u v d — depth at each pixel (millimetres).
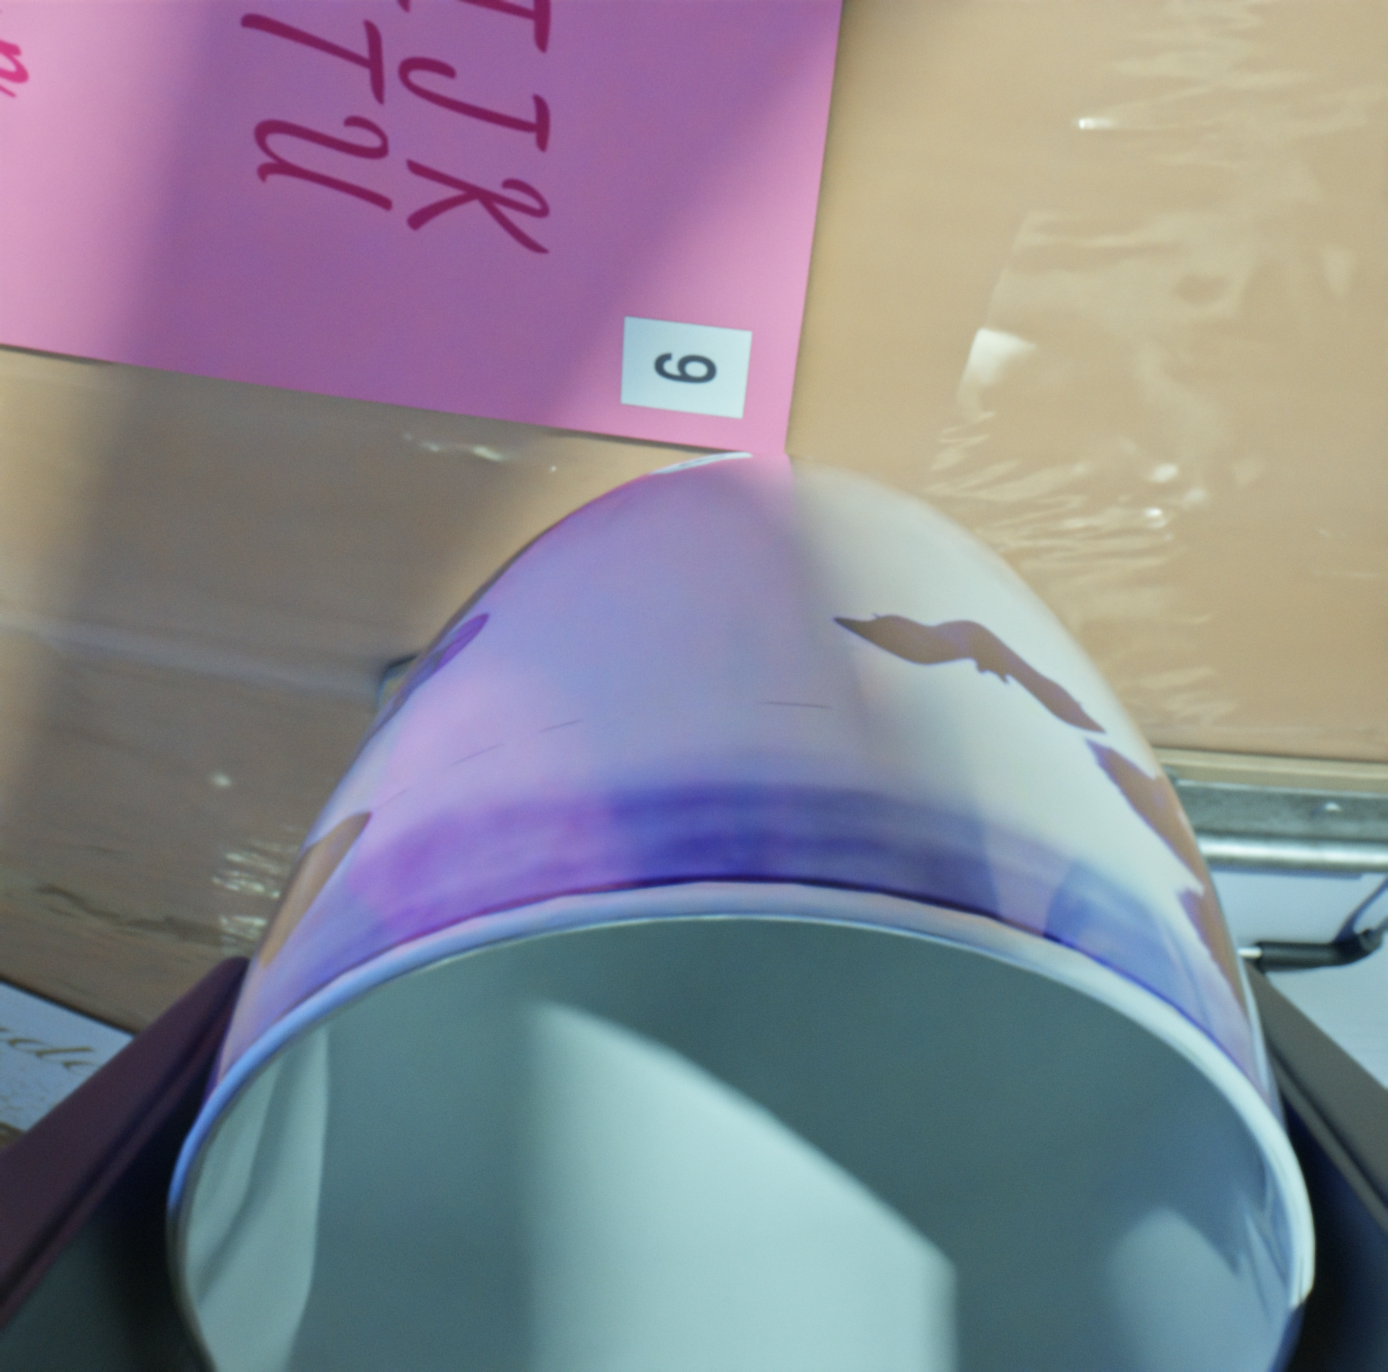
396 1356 91
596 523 115
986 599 102
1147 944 72
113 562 281
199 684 299
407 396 242
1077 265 210
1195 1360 78
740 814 74
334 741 303
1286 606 242
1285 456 224
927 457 234
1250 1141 79
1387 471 223
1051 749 85
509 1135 115
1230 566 238
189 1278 76
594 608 98
